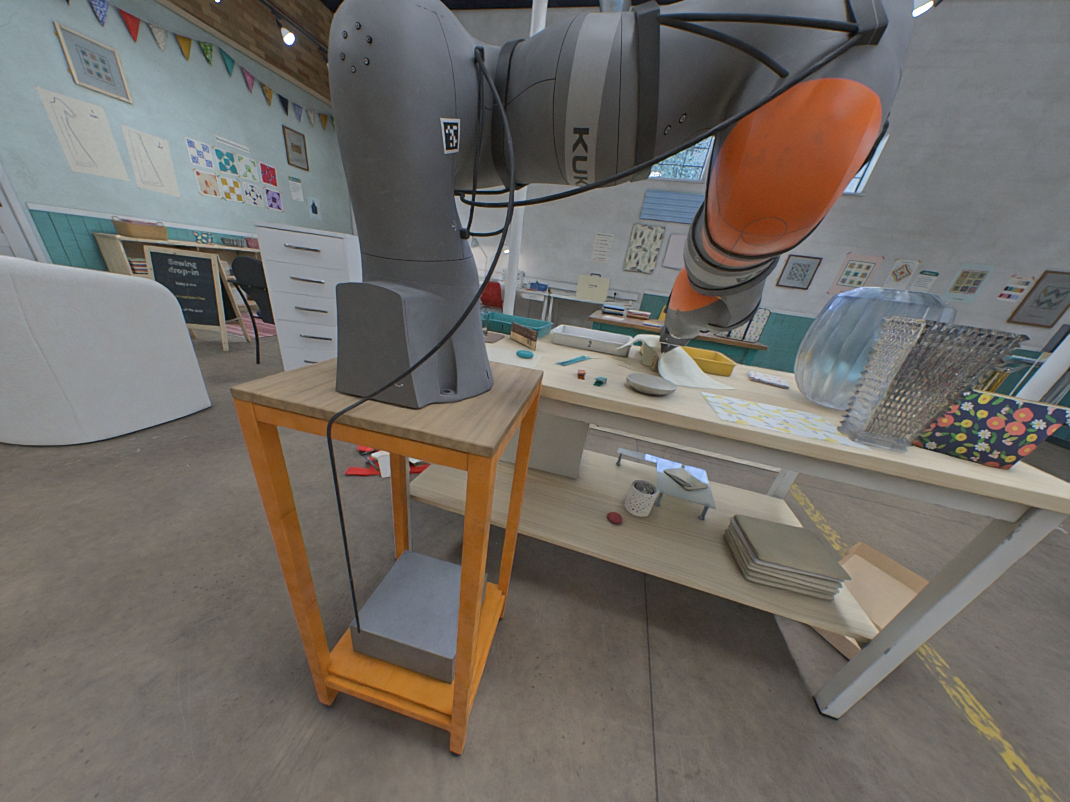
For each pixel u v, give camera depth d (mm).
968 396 648
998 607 1394
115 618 920
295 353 2166
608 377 874
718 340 2438
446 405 472
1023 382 4490
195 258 2786
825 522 1794
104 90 3192
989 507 627
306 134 5097
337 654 778
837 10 257
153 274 2749
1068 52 3398
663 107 313
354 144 352
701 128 356
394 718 802
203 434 1777
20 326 1324
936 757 876
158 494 1351
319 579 1105
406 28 310
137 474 1439
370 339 412
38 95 2874
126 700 768
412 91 327
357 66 317
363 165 361
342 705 812
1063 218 3837
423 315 430
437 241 410
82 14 2985
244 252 4544
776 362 5216
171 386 1811
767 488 2044
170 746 710
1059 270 4005
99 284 1470
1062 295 4071
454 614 799
